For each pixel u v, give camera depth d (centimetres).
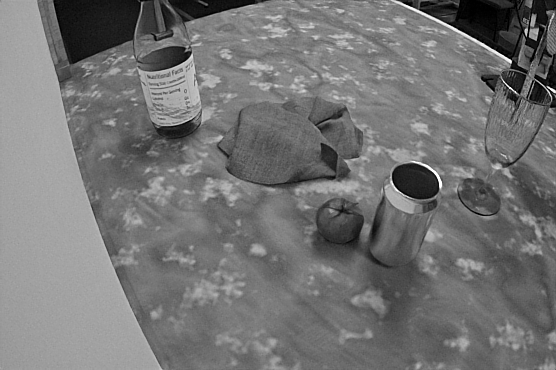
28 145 21.4
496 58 86.4
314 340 38.5
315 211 50.6
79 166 57.1
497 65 83.3
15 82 22.2
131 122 64.8
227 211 50.7
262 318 40.3
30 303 10.7
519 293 40.7
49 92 47.7
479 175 55.3
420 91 71.5
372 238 43.7
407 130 62.6
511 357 34.8
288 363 36.7
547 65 63.6
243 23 94.4
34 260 13.6
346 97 69.0
